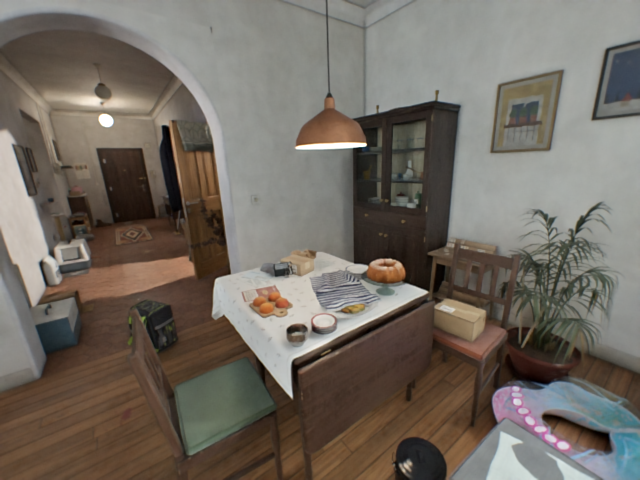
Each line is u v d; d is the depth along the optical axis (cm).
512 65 217.3
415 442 122.3
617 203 185.5
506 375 195.1
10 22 172.7
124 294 348.9
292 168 302.0
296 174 306.3
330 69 306.0
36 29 192.0
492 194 246.2
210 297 331.3
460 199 270.0
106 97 438.9
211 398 126.3
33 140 580.6
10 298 193.4
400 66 295.0
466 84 246.4
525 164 222.5
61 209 626.5
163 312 231.1
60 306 260.5
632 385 182.5
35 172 461.8
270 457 126.3
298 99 290.5
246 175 273.6
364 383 130.6
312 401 112.3
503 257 168.4
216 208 400.9
